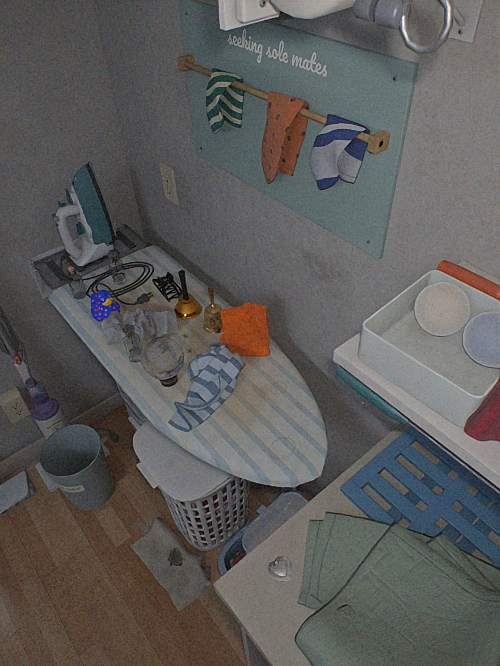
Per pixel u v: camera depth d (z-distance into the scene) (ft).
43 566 5.898
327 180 2.868
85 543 6.074
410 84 2.366
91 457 6.566
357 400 4.125
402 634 2.524
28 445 6.752
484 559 2.898
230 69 3.325
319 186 2.973
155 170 5.008
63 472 6.384
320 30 2.660
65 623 5.463
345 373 2.356
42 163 4.856
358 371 2.155
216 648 5.250
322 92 2.806
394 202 2.828
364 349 2.099
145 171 5.202
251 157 3.608
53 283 4.950
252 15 1.329
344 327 3.778
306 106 2.910
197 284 4.850
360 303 3.494
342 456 4.812
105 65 4.740
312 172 3.184
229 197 4.168
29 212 5.036
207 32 3.327
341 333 3.846
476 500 3.101
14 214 4.949
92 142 5.066
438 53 2.227
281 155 3.061
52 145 4.825
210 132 3.863
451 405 1.877
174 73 3.925
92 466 5.789
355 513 3.118
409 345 2.218
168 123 4.366
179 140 4.359
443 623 2.565
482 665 2.274
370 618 2.608
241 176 3.821
